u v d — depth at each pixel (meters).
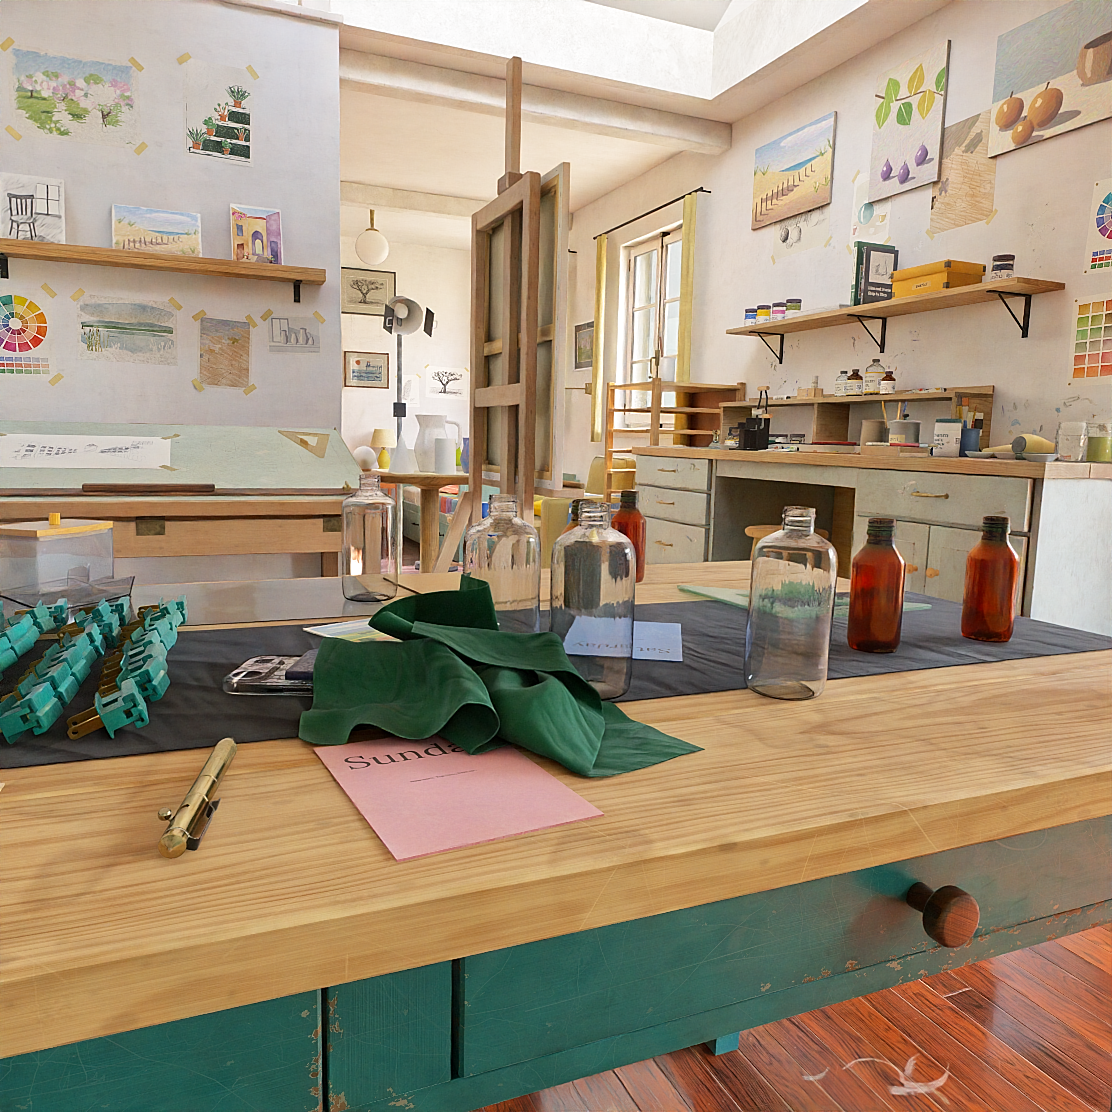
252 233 2.680
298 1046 0.394
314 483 2.245
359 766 0.475
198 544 2.012
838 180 3.968
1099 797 0.507
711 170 4.908
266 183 2.701
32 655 0.687
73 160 2.495
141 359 2.628
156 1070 0.371
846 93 3.905
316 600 0.939
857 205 3.861
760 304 4.530
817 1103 1.239
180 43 2.561
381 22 3.694
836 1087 1.271
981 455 2.871
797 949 0.507
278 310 2.763
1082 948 1.641
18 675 0.631
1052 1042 1.378
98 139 2.511
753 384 4.606
